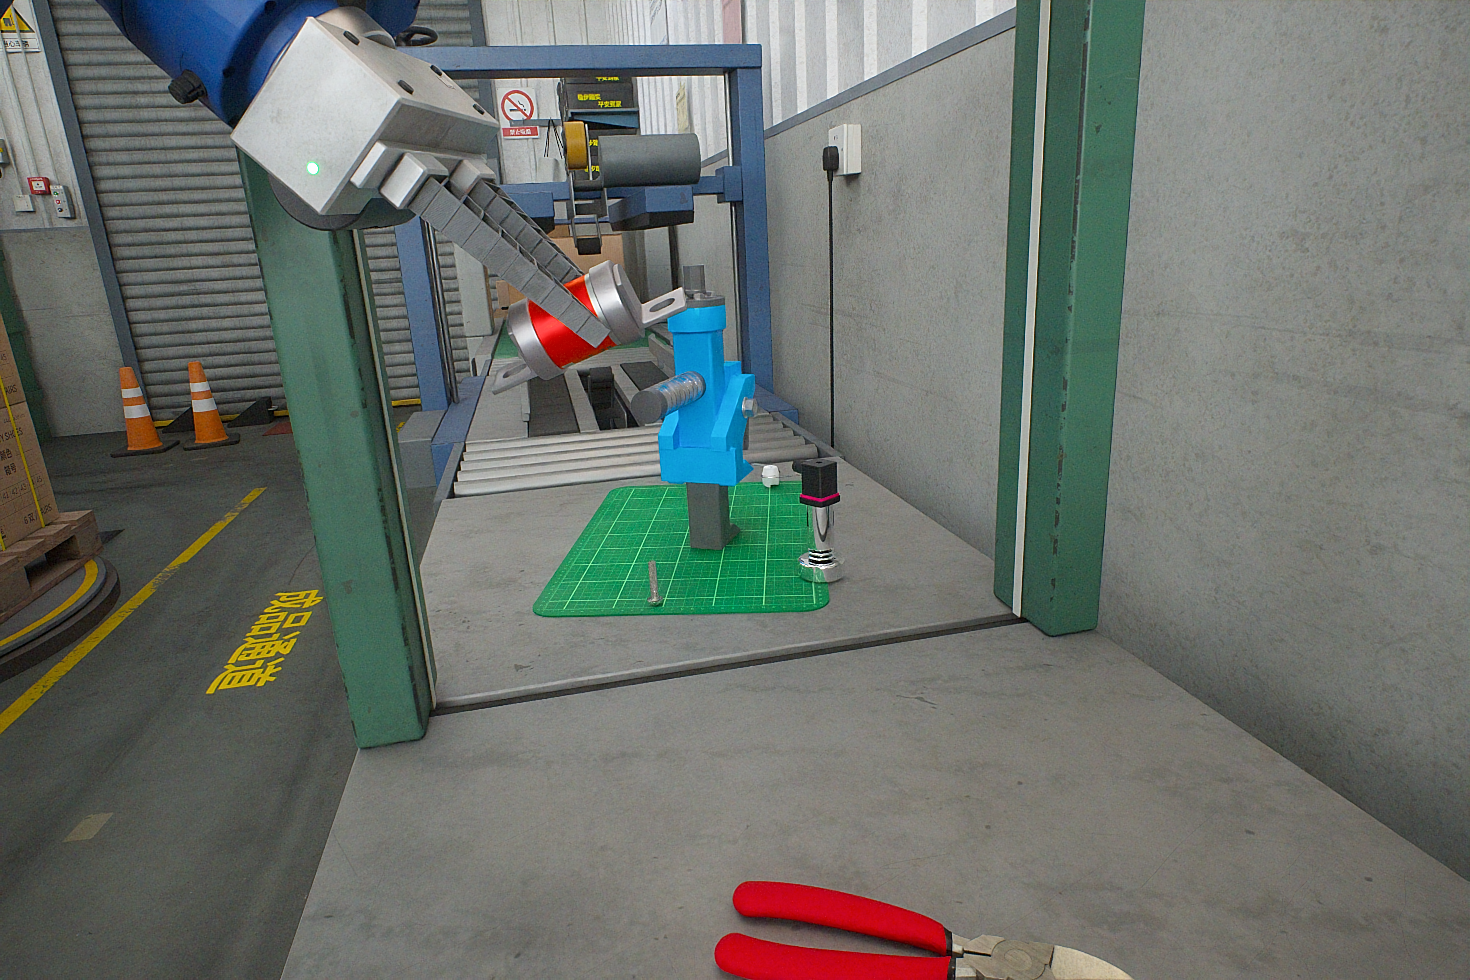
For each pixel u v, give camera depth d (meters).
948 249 1.279
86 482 4.079
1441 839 0.636
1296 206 0.695
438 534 1.105
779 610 0.824
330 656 2.166
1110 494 0.970
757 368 2.163
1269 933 0.430
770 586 0.881
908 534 1.015
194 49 0.341
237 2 0.332
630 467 1.399
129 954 1.259
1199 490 0.835
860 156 1.562
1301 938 0.426
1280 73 0.696
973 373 1.247
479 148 0.438
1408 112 0.600
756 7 2.161
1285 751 0.769
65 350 5.144
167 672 2.127
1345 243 0.657
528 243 0.421
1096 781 0.553
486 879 0.496
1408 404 0.623
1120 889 0.464
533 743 0.629
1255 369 0.754
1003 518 0.796
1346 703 0.702
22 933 1.311
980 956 0.412
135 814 1.581
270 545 3.035
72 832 1.540
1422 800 0.647
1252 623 0.789
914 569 0.910
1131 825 0.512
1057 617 0.739
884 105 1.442
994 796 0.544
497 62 1.842
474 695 0.704
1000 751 0.590
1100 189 0.642
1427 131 0.589
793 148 1.942
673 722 0.647
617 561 0.973
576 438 1.645
